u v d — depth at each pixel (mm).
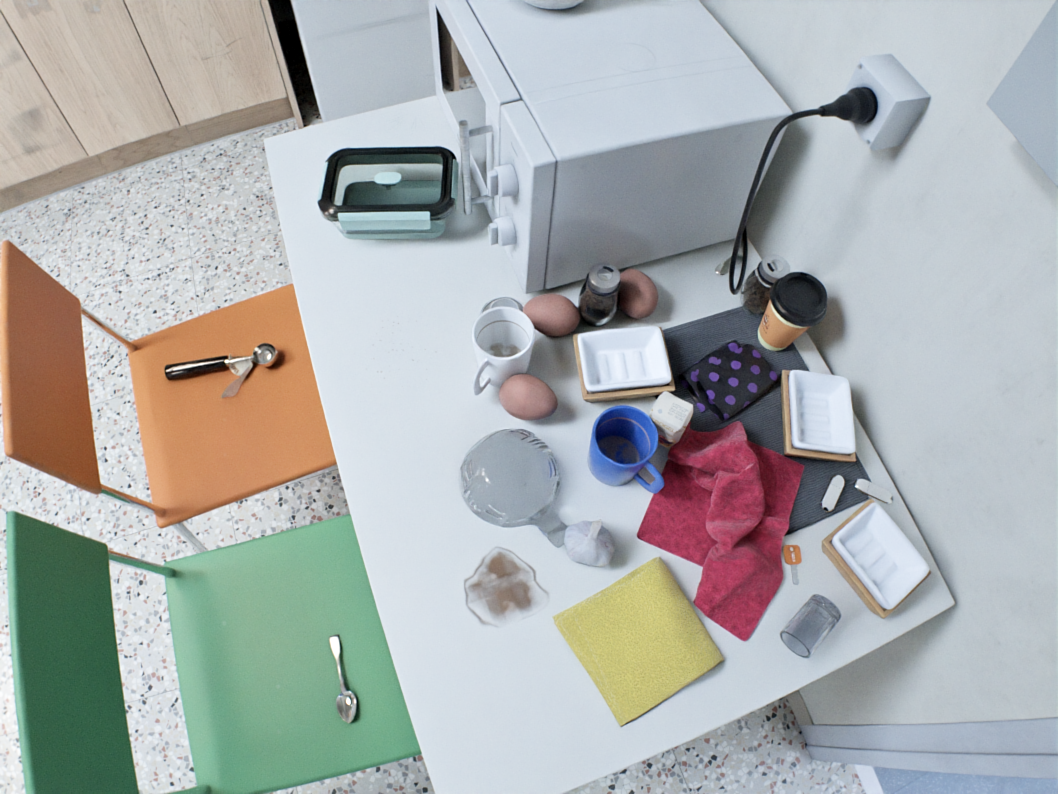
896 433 859
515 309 851
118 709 779
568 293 971
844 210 827
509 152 789
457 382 901
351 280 966
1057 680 658
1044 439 619
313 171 1059
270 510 1559
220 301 1810
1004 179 577
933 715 914
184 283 1833
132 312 1784
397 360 912
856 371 906
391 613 766
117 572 1469
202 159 2049
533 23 836
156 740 1311
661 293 978
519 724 718
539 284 938
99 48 1571
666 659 736
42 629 695
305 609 1035
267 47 1797
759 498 797
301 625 1023
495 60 800
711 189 874
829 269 896
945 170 646
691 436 866
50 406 870
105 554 876
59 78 1588
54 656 698
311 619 1028
